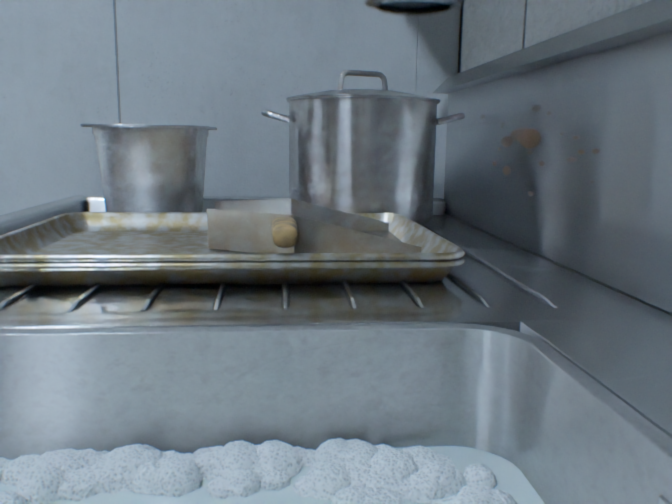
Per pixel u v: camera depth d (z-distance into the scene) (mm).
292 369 444
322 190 899
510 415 441
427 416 460
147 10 1093
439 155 1187
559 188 688
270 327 443
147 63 1109
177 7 1097
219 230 691
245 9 1108
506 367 441
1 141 1110
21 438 434
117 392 435
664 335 437
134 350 431
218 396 442
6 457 435
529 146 765
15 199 1130
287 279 569
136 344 430
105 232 820
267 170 1162
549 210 713
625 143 557
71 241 745
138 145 885
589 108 621
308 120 898
